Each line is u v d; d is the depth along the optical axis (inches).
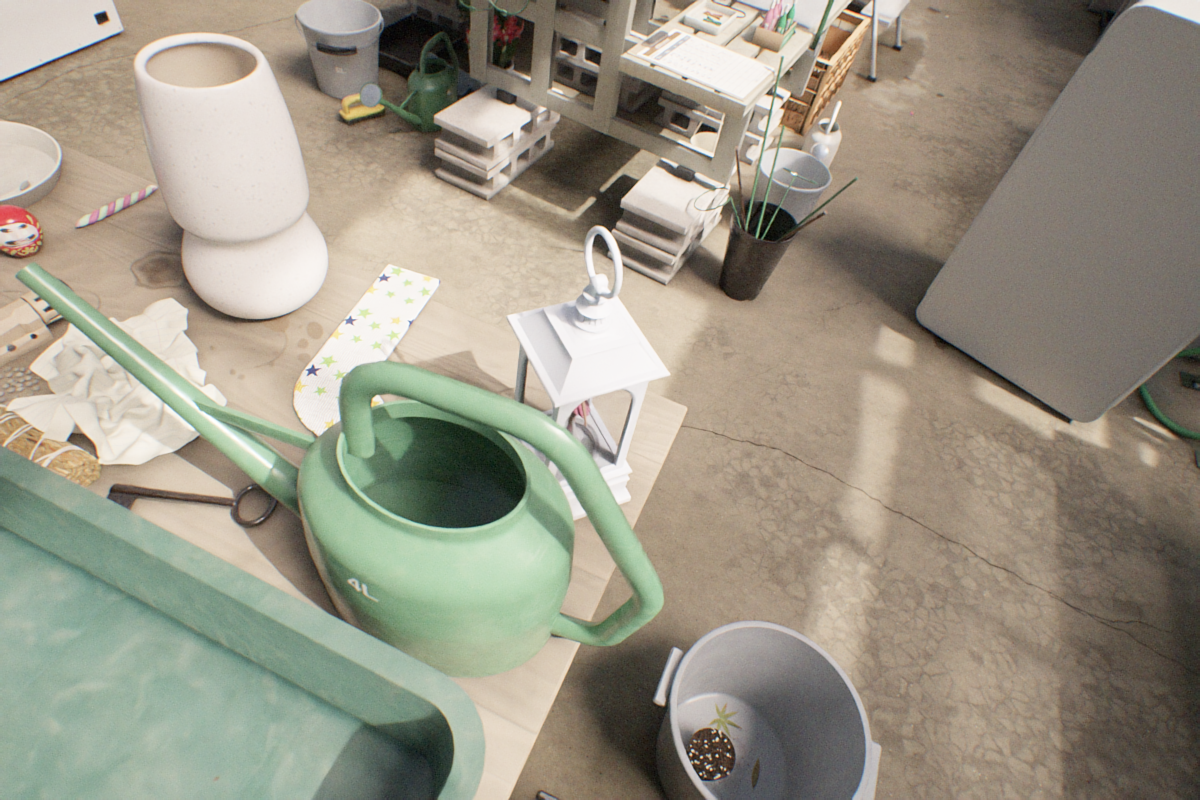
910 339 78.53
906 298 83.06
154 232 31.20
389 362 15.15
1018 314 71.48
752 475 63.88
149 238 30.93
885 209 94.56
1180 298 61.35
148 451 24.23
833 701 43.64
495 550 16.77
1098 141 59.69
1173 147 56.61
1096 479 69.13
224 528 23.00
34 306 25.85
